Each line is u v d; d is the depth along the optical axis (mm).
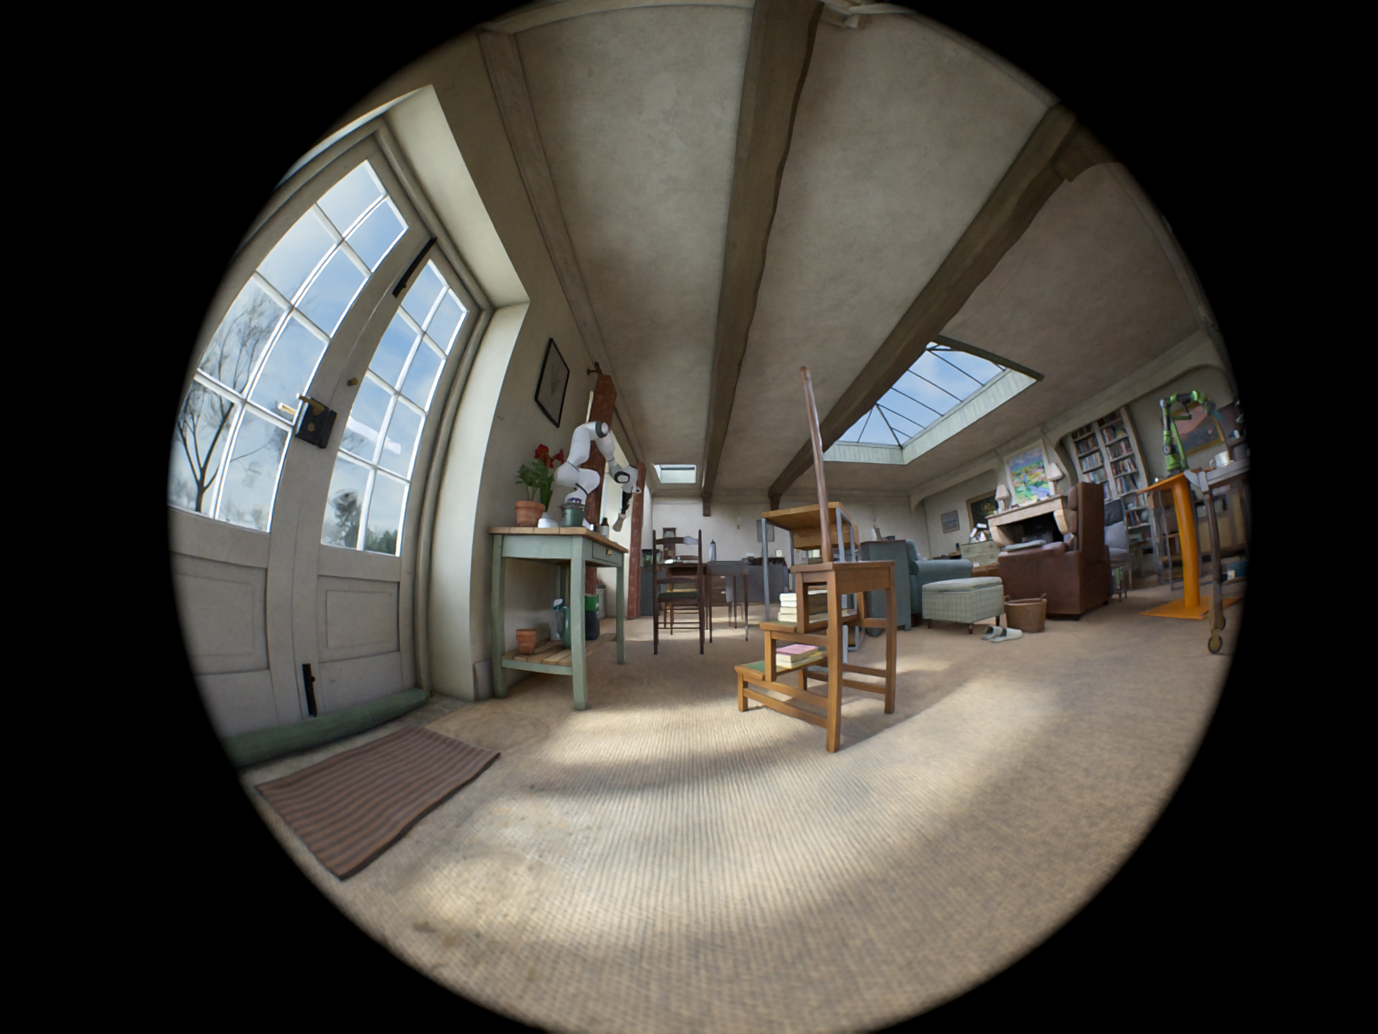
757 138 842
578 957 135
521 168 876
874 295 1985
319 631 501
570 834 410
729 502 7458
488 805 429
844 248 1608
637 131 866
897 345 2325
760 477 6622
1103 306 1127
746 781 655
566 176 1058
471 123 434
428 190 579
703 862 371
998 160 618
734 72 558
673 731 971
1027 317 1706
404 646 889
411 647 929
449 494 1156
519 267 1212
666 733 953
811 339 2598
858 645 1985
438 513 1134
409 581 979
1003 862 182
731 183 1218
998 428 3860
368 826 195
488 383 1283
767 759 761
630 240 1590
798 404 3764
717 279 1970
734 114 794
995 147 550
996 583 1864
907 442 5490
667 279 1954
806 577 961
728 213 1420
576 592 1208
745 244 1492
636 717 1080
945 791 441
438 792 397
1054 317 1558
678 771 710
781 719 1041
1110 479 2367
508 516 1426
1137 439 1870
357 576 702
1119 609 1085
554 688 1316
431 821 307
